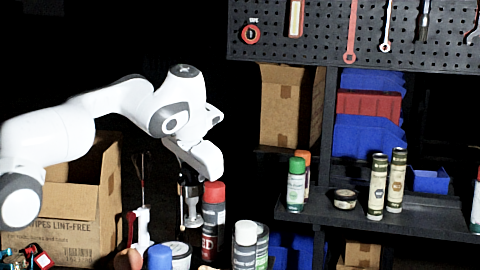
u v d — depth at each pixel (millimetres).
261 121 3062
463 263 4069
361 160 2921
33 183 1175
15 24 9645
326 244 3499
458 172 5633
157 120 1415
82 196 1839
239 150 6001
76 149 1274
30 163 1190
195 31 5701
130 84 1472
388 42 2347
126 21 11387
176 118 1438
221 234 1960
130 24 11420
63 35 11928
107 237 1946
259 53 2453
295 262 3299
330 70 2441
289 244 3489
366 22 2344
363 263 3147
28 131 1206
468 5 2263
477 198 2248
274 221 3729
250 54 2461
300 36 2404
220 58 5716
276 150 3016
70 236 1898
